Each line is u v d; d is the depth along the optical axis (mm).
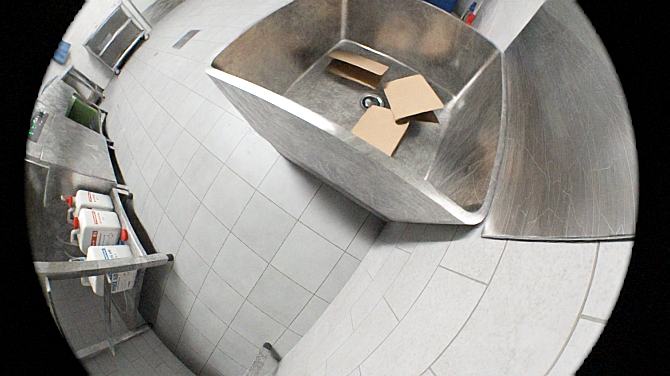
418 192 175
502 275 101
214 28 899
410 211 254
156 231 615
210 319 541
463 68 358
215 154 675
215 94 739
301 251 600
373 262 473
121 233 436
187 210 633
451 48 329
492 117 215
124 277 345
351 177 289
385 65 490
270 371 478
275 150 669
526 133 131
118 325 303
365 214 619
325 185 640
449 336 109
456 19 243
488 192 166
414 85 411
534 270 70
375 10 350
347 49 507
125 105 818
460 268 164
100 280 218
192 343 505
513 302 73
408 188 183
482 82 300
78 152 288
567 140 64
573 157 55
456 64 364
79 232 220
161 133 716
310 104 464
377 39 454
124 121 777
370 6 344
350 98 465
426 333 138
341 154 219
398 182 187
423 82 402
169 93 775
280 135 316
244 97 226
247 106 262
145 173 675
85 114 610
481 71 315
